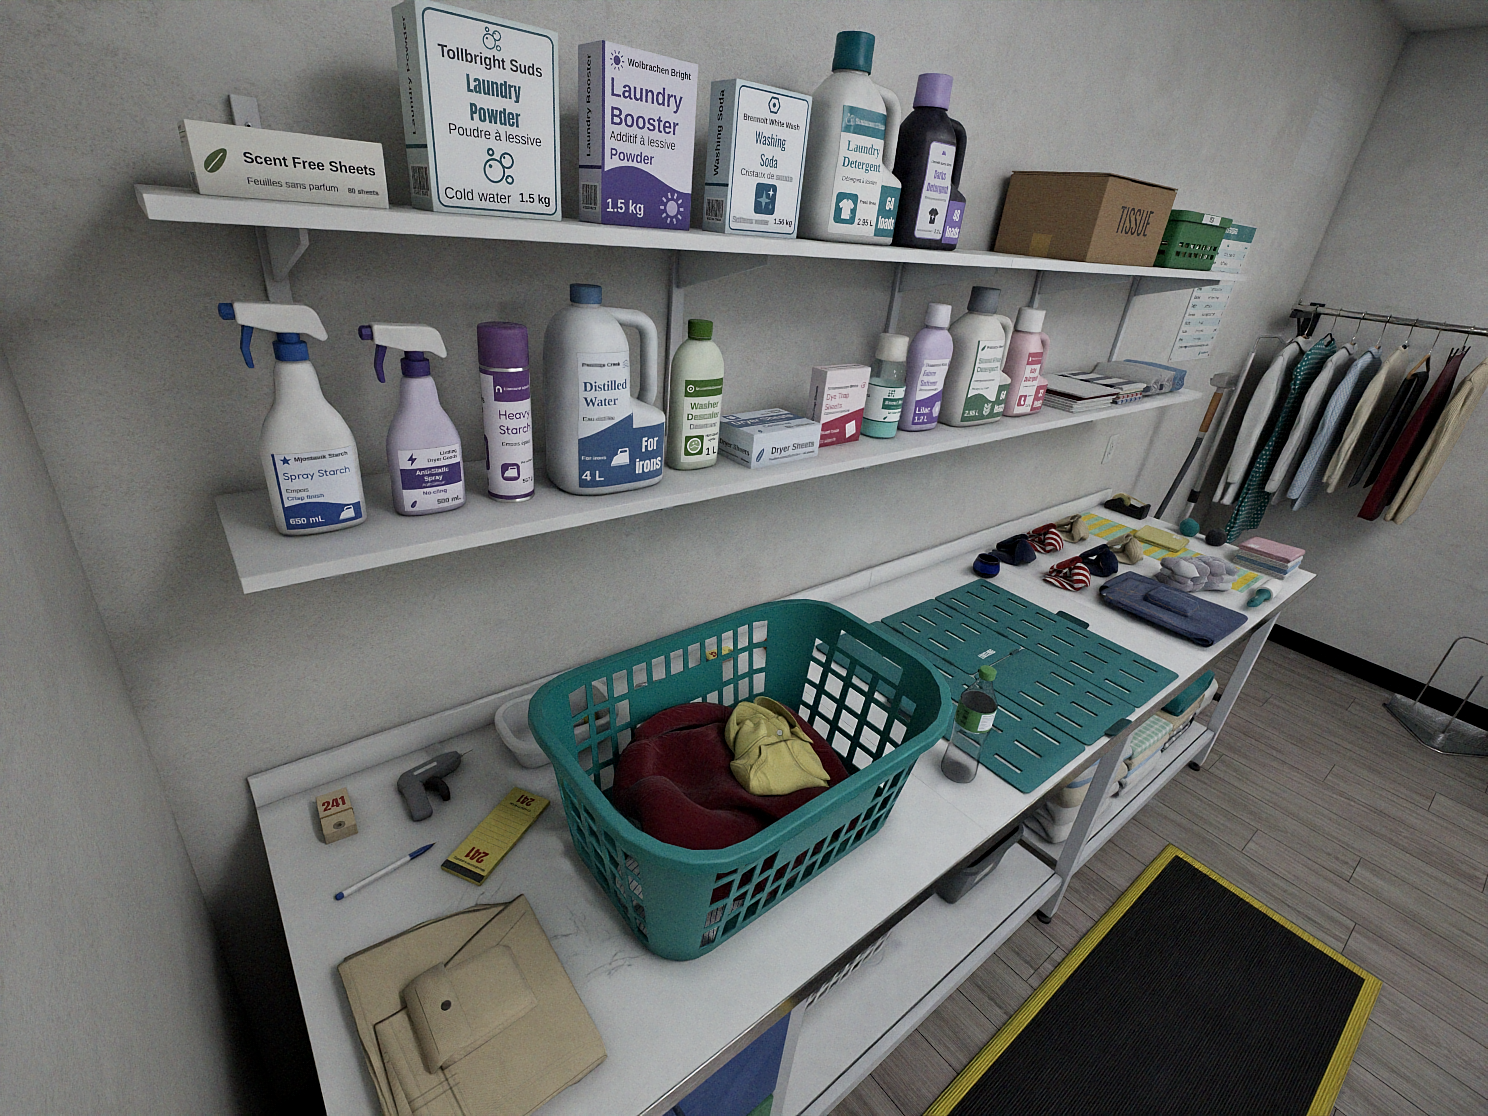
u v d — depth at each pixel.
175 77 0.764
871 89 1.112
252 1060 1.212
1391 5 2.675
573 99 1.023
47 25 0.695
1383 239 3.144
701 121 1.159
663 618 1.567
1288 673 3.519
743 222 1.077
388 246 0.952
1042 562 2.286
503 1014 0.849
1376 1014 1.934
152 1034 0.619
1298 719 3.168
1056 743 1.462
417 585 1.172
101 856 0.610
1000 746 1.428
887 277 1.579
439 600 1.208
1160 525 2.698
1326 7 2.388
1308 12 2.322
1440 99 2.923
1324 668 3.595
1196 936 2.097
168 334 0.846
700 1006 0.915
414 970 0.901
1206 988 1.950
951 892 1.867
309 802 1.154
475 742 1.313
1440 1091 1.765
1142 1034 1.819
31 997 0.391
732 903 1.010
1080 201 1.556
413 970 0.901
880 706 1.253
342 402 0.993
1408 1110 1.718
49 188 0.739
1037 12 1.541
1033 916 2.118
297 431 0.795
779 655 1.378
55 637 0.654
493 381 0.917
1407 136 3.019
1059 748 1.440
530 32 0.790
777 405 1.525
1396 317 2.944
